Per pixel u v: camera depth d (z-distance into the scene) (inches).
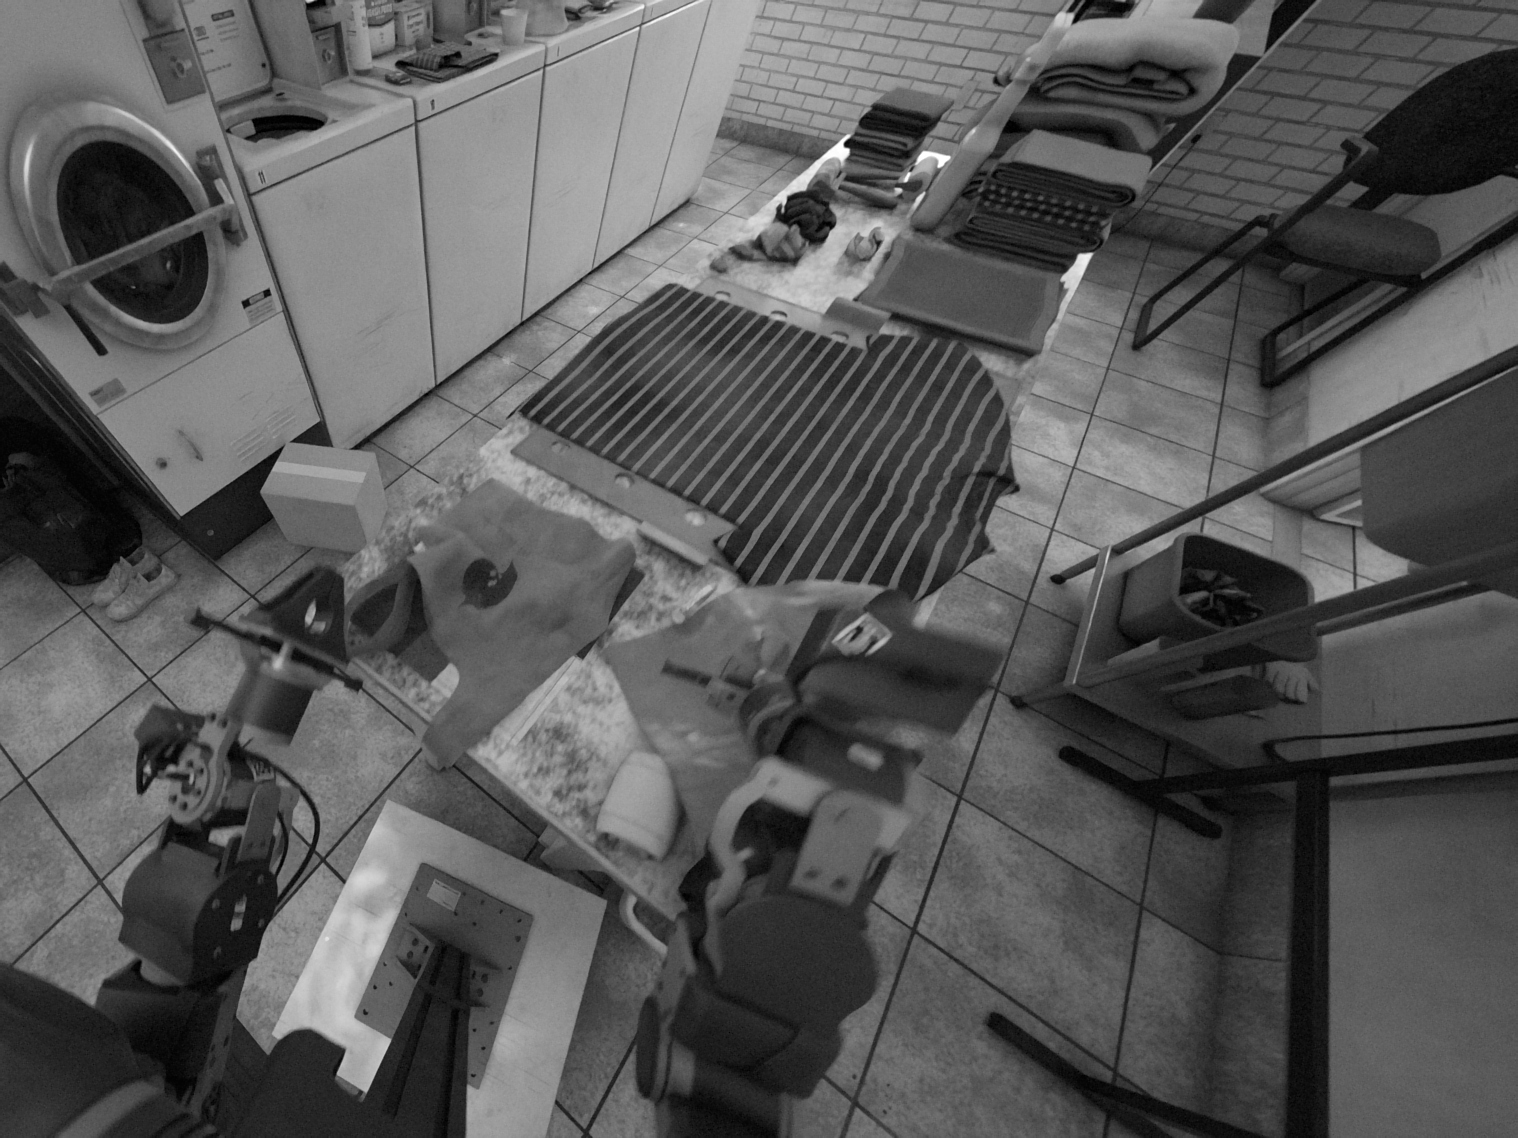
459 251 69.18
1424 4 76.01
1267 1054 37.97
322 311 57.95
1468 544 33.67
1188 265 99.91
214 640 61.24
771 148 132.43
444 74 53.94
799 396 28.35
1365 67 81.47
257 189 45.34
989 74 103.99
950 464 25.40
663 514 24.45
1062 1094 39.40
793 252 35.74
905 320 32.48
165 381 48.22
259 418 58.93
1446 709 41.76
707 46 86.26
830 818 7.91
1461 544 33.85
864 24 109.58
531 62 60.21
